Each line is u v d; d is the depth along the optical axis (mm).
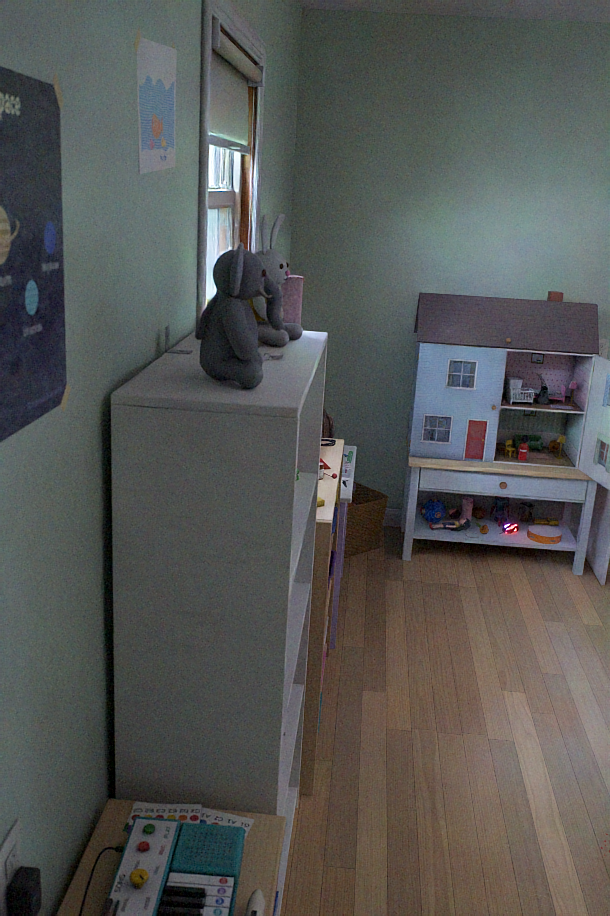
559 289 4179
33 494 1132
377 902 2158
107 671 1552
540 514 4519
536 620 3655
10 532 1066
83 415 1309
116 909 1253
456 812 2489
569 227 4092
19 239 1024
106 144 1318
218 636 1488
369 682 3121
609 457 3761
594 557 4175
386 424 4443
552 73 3905
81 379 1287
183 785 1584
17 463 1072
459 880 2243
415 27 3894
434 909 2147
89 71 1219
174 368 1585
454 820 2457
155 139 1594
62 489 1242
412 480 4051
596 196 4043
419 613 3656
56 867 1348
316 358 1755
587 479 3962
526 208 4082
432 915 2129
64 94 1132
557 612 3737
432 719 2923
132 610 1487
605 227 4079
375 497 4309
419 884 2222
